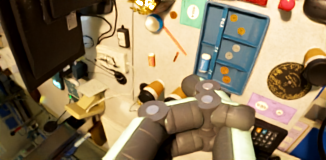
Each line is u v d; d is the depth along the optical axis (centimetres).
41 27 47.2
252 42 48.1
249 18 45.7
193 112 13.5
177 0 52.7
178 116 13.3
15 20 41.4
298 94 49.5
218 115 13.2
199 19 52.7
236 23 48.0
